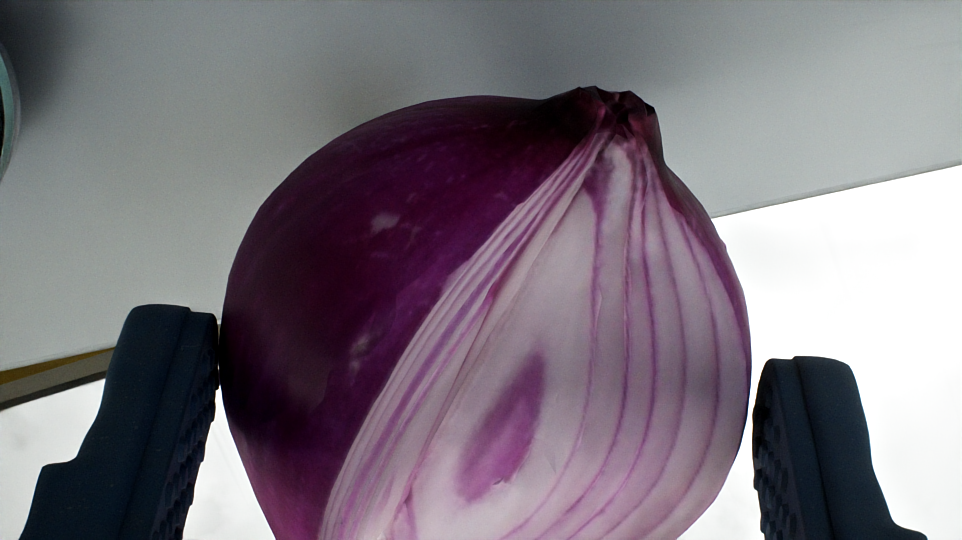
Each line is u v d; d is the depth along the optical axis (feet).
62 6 1.024
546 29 0.986
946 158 0.980
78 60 1.036
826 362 0.739
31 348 1.118
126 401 0.681
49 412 1.326
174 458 0.662
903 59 0.962
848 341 1.206
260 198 1.053
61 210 1.076
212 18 1.013
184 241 1.072
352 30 1.003
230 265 1.074
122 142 1.052
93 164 1.061
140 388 0.688
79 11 1.024
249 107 1.031
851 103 0.976
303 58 1.015
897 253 1.177
